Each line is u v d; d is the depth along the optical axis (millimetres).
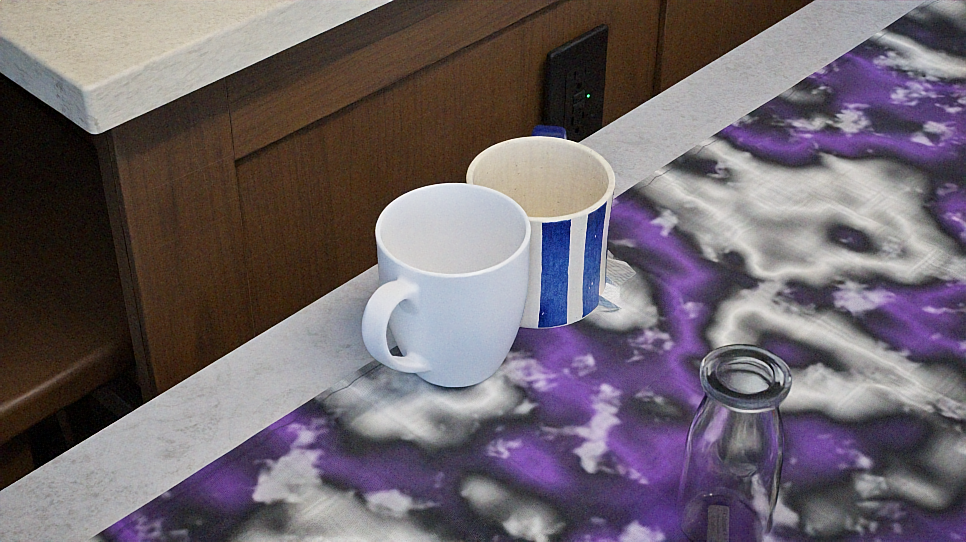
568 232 892
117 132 889
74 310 1111
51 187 1252
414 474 837
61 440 1896
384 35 1020
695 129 1122
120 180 908
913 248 1005
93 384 1069
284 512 814
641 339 930
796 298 962
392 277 839
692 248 1004
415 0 1027
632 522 810
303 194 1045
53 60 840
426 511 815
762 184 1063
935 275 982
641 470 841
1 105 1341
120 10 887
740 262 992
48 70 839
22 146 1298
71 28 869
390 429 866
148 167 919
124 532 803
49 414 1050
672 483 833
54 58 842
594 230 905
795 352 916
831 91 1163
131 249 941
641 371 906
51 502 821
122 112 842
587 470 840
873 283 975
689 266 988
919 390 893
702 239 1012
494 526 807
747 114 1137
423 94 1091
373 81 1033
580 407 881
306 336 932
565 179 964
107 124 838
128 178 911
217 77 882
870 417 871
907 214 1035
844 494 827
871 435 862
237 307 1035
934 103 1150
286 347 924
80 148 1298
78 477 836
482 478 835
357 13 944
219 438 861
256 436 860
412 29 1039
